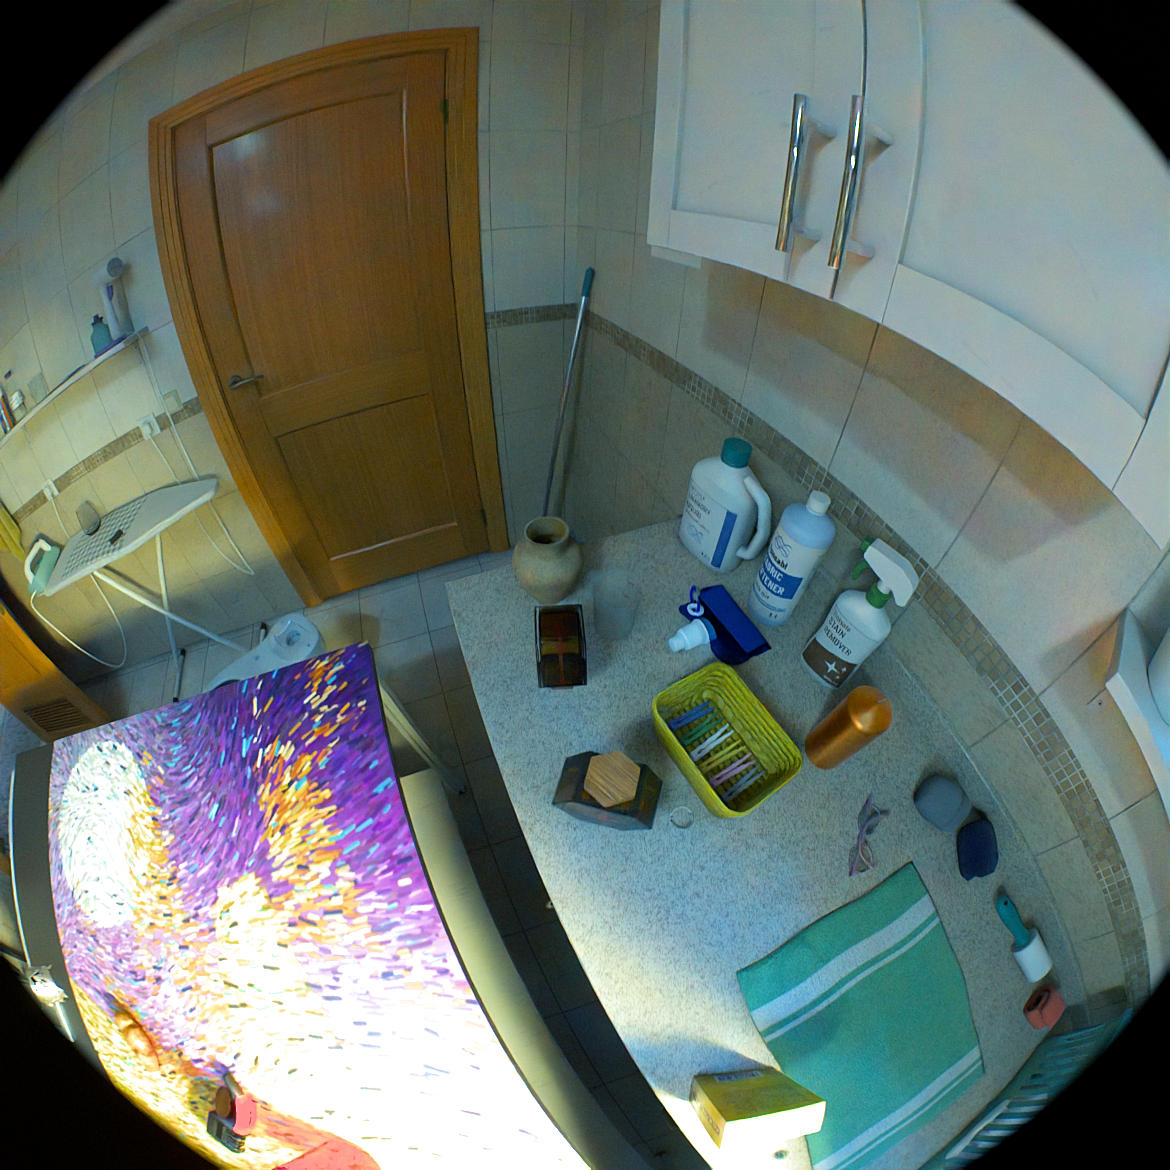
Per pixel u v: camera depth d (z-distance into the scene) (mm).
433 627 1749
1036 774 342
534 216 1098
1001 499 378
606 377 1347
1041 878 281
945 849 405
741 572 782
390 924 392
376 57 493
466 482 1741
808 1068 217
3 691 537
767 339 685
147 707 1274
